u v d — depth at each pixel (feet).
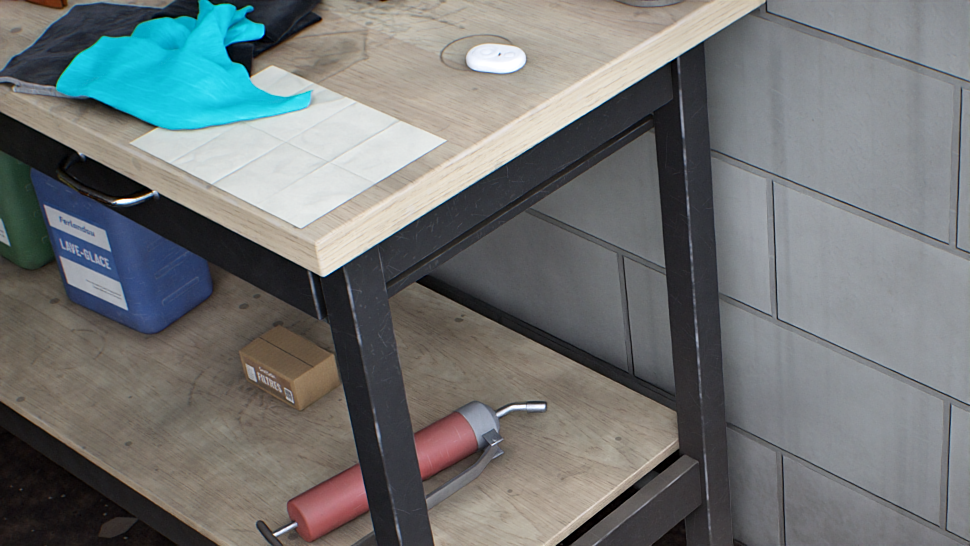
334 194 5.776
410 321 8.748
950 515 7.630
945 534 7.712
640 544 7.892
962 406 7.251
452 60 6.348
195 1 6.642
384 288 6.114
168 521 8.075
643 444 7.997
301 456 8.084
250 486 7.961
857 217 7.090
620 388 8.284
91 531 9.061
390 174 5.839
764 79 7.031
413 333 8.678
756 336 7.847
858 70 6.698
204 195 5.888
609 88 6.307
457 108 6.112
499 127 6.007
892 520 7.889
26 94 6.380
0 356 8.762
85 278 8.794
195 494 7.947
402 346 8.611
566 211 8.255
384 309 6.152
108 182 6.699
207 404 8.391
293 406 8.325
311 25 6.601
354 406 6.372
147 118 6.129
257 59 6.446
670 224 7.289
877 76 6.653
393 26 6.554
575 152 6.607
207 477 8.023
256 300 8.953
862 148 6.886
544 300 8.718
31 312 9.007
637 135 7.008
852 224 7.127
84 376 8.604
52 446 8.526
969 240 6.775
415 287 8.945
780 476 8.238
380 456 6.436
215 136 6.080
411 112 6.112
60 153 6.833
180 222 6.495
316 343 8.671
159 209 6.548
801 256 7.409
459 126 6.028
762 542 8.582
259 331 8.769
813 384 7.767
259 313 8.874
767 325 7.764
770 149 7.207
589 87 6.230
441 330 8.681
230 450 8.145
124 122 6.193
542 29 6.466
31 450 9.546
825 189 7.124
